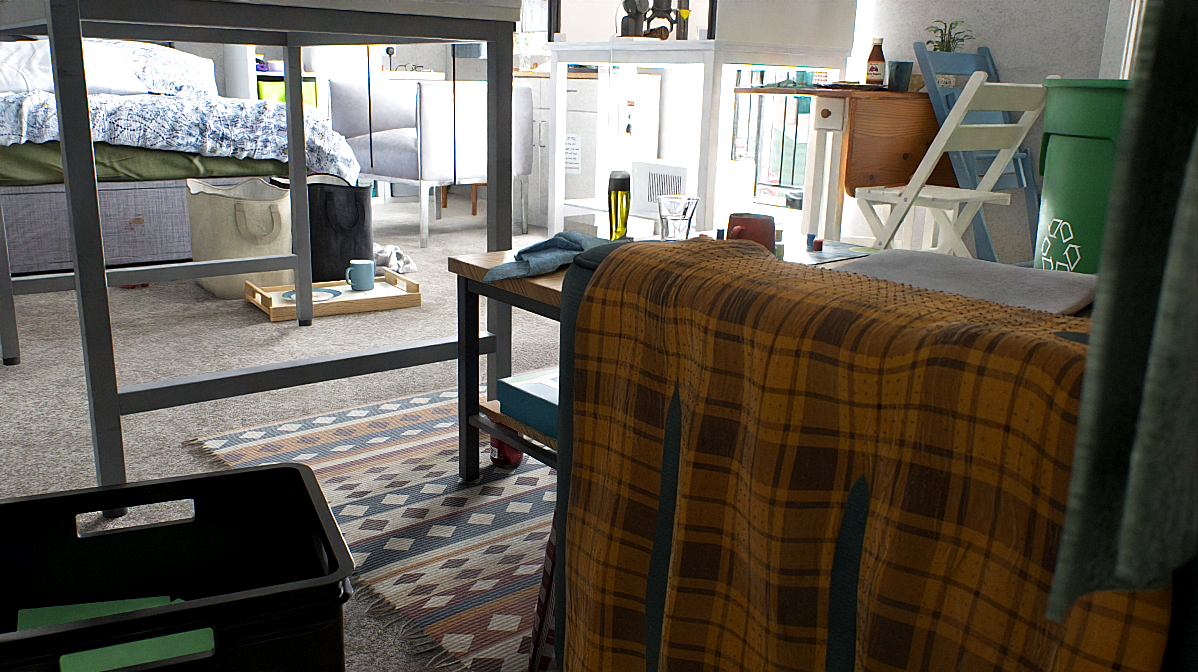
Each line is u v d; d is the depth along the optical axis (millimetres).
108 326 1615
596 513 929
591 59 3899
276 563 1338
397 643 1340
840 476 699
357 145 4597
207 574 1302
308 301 2982
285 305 3062
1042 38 3326
